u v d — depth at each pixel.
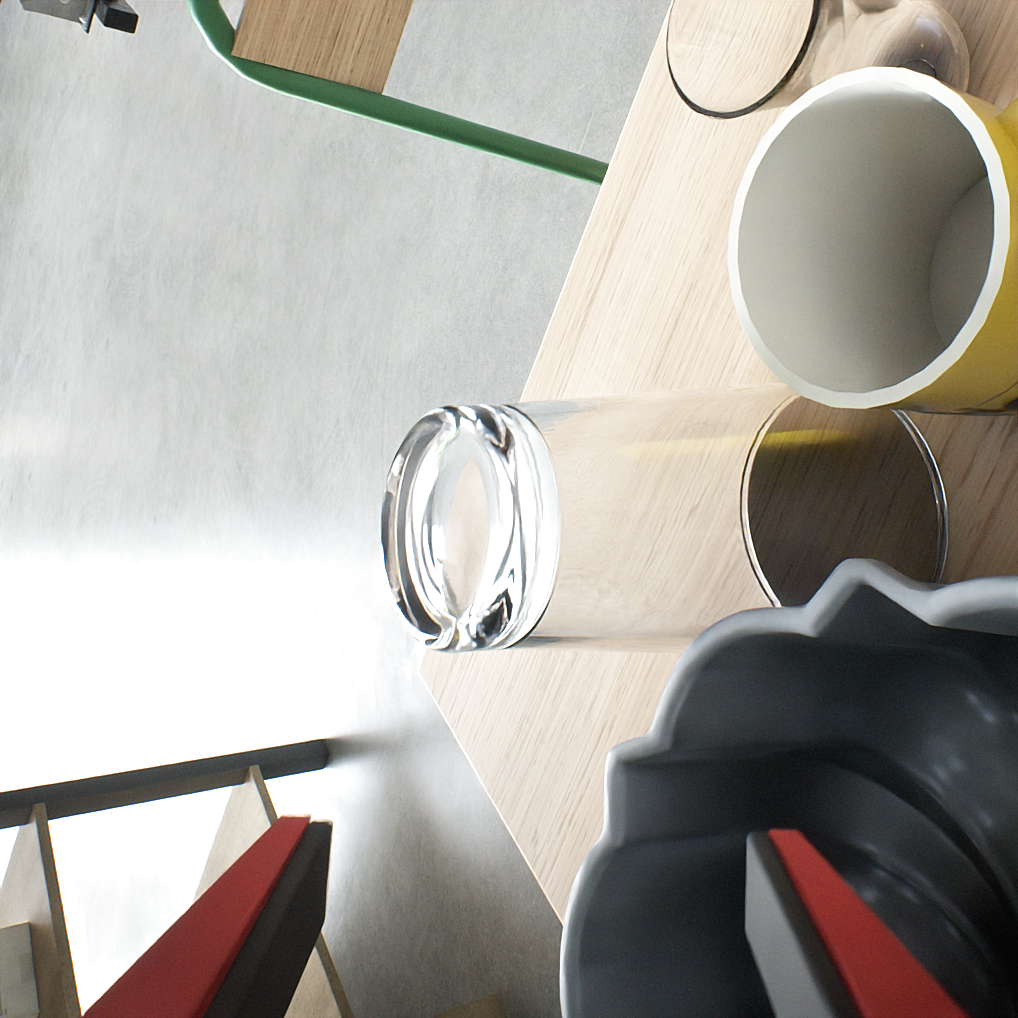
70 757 3.200
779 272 0.292
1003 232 0.224
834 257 0.308
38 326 4.409
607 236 0.475
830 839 0.314
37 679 3.596
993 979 0.283
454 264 1.973
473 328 1.889
